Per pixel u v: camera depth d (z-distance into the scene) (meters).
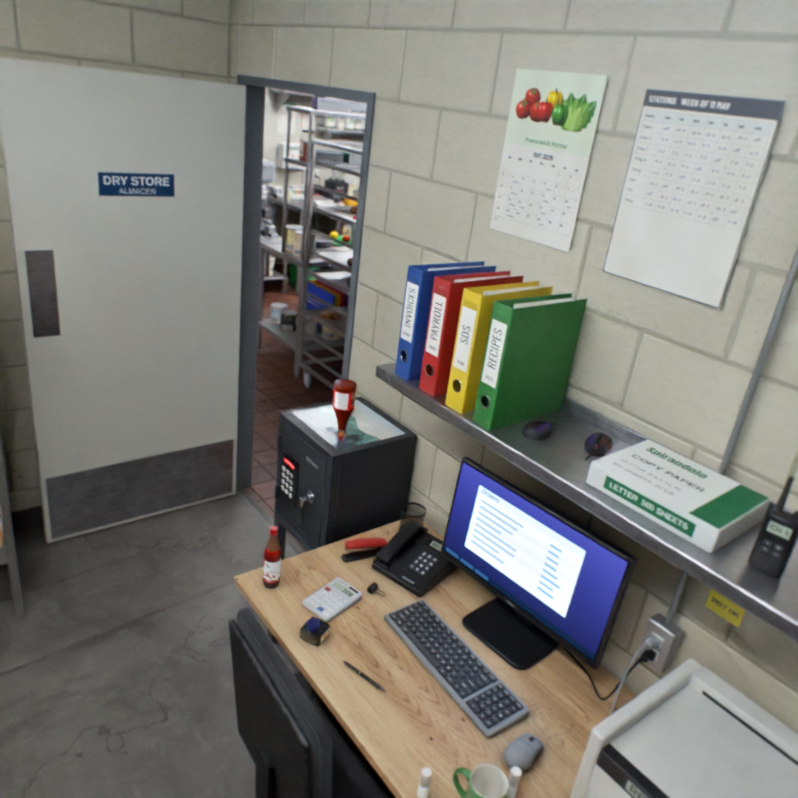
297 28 2.506
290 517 2.410
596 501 1.388
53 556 3.061
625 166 1.556
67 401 2.918
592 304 1.685
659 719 1.441
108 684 2.474
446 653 1.770
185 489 3.456
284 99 6.809
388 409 2.440
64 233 2.655
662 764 1.340
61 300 2.744
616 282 1.622
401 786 1.440
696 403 1.512
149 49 2.751
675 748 1.378
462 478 1.901
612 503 1.382
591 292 1.682
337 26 2.319
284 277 7.112
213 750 2.284
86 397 2.962
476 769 1.396
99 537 3.219
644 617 1.716
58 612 2.761
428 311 1.787
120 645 2.644
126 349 2.986
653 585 1.678
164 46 2.780
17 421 3.008
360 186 2.339
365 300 2.443
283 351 5.688
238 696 1.711
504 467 2.023
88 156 2.600
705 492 1.361
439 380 1.757
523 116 1.745
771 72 1.286
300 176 7.445
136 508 3.327
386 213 2.274
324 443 2.181
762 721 1.430
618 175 1.573
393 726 1.573
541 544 1.727
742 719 1.451
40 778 2.127
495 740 1.572
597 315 1.684
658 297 1.543
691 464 1.468
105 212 2.715
